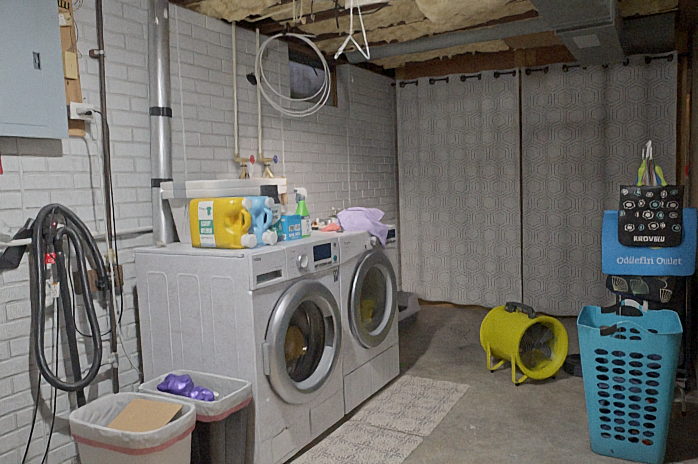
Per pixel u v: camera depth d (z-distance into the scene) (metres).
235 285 2.252
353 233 2.929
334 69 4.652
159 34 2.733
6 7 2.104
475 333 4.413
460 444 2.574
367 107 4.902
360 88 4.786
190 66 3.073
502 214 4.904
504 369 3.558
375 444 2.583
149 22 2.738
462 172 5.015
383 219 5.211
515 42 4.140
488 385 3.293
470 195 5.041
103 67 2.526
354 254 2.934
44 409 2.370
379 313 3.298
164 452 1.859
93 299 2.568
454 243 5.111
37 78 2.211
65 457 2.456
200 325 2.375
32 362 2.322
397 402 3.064
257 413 2.261
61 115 2.303
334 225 3.098
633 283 2.798
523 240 4.783
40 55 2.220
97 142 2.364
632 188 2.720
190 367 2.435
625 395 2.317
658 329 2.576
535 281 4.827
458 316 4.982
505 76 4.781
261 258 2.253
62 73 2.305
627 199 2.724
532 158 4.730
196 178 3.123
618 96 4.357
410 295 4.922
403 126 5.282
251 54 3.531
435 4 2.785
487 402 3.044
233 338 2.287
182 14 3.018
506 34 3.877
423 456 2.475
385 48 4.315
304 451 2.565
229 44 3.345
